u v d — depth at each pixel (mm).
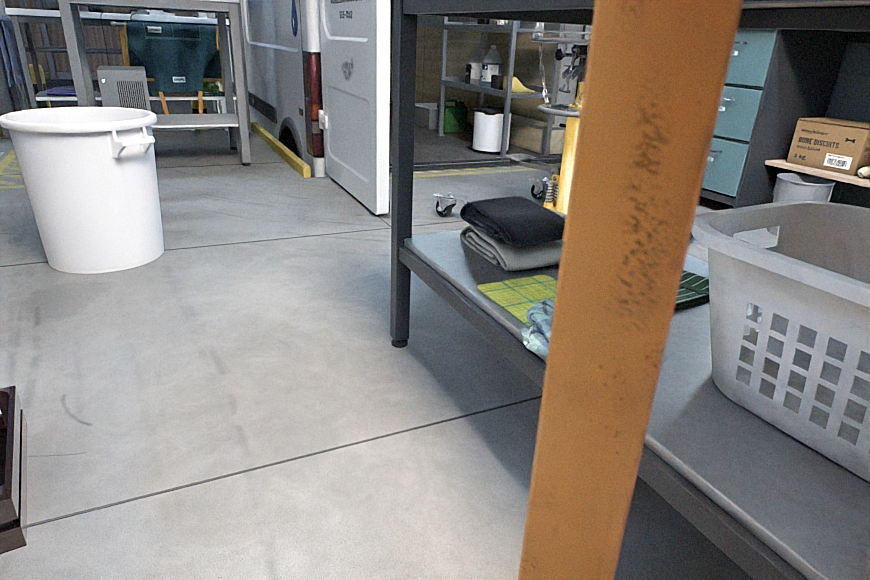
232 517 974
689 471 684
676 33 165
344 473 1083
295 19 3347
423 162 3695
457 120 4983
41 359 1401
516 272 1235
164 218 2458
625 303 199
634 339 202
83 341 1488
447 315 1715
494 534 964
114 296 1739
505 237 1229
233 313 1669
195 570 877
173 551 906
